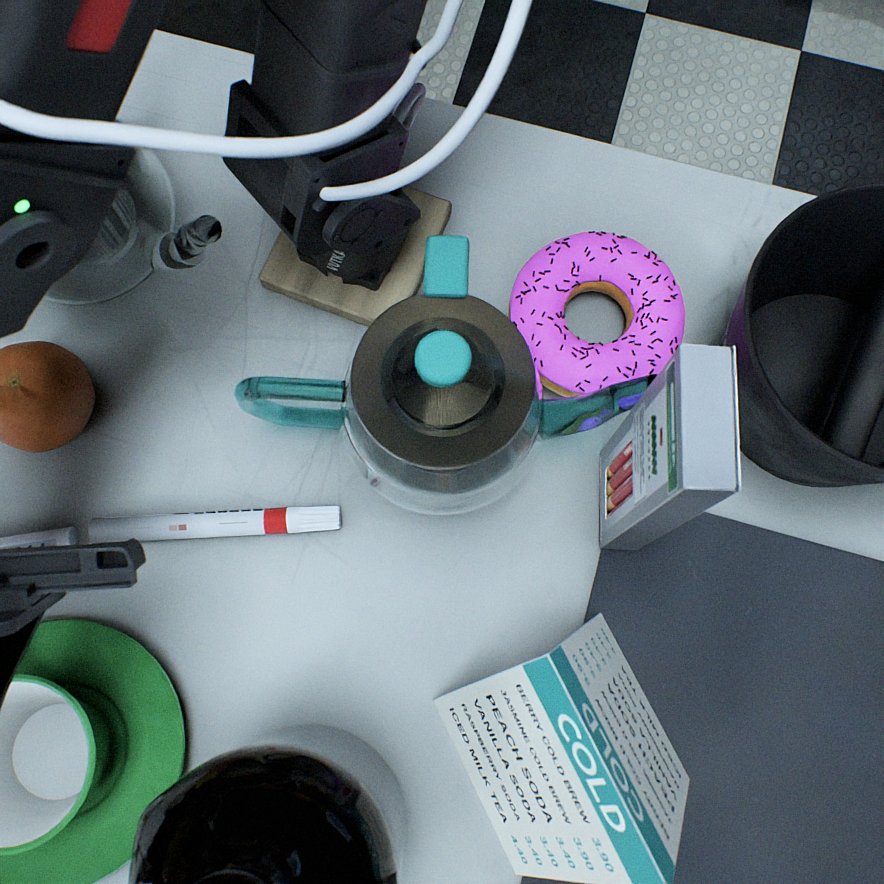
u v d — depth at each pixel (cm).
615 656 47.4
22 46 24.4
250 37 166.4
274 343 54.4
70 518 51.8
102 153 29.1
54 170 27.9
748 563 50.8
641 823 35.1
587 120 162.3
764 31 166.9
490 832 47.7
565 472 52.5
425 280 43.4
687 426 33.7
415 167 34.0
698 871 46.9
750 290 43.9
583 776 36.7
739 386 46.8
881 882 46.8
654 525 41.9
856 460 41.8
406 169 34.6
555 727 37.4
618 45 166.1
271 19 35.9
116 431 53.1
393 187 35.7
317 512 50.6
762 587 50.5
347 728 49.0
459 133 31.5
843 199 45.7
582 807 37.7
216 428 53.1
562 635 50.2
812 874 46.9
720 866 47.0
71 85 26.5
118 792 47.4
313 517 50.4
